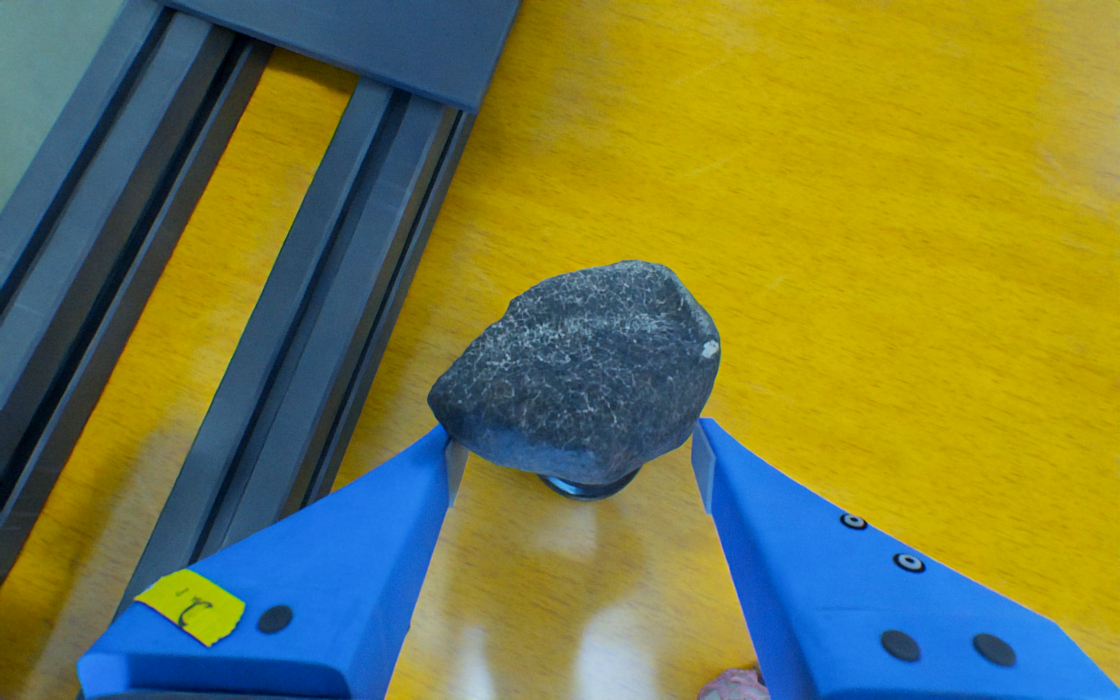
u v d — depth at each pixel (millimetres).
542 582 226
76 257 214
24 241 216
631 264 138
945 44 288
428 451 124
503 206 265
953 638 73
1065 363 248
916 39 288
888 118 277
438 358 247
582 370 118
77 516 230
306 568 88
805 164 271
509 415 113
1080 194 268
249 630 76
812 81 282
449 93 225
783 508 102
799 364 247
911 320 252
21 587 224
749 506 103
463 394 118
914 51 287
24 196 220
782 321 252
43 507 231
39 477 224
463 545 229
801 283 256
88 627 220
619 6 292
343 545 93
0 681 216
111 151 225
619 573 226
